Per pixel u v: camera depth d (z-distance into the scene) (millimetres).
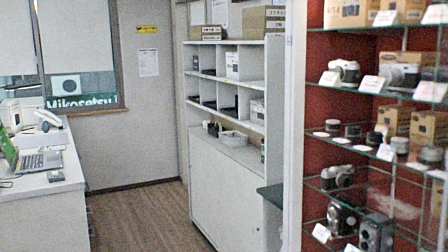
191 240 3165
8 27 3595
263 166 2221
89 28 3859
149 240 3180
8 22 3588
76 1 3764
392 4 1084
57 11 3712
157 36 4097
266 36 1911
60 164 2224
